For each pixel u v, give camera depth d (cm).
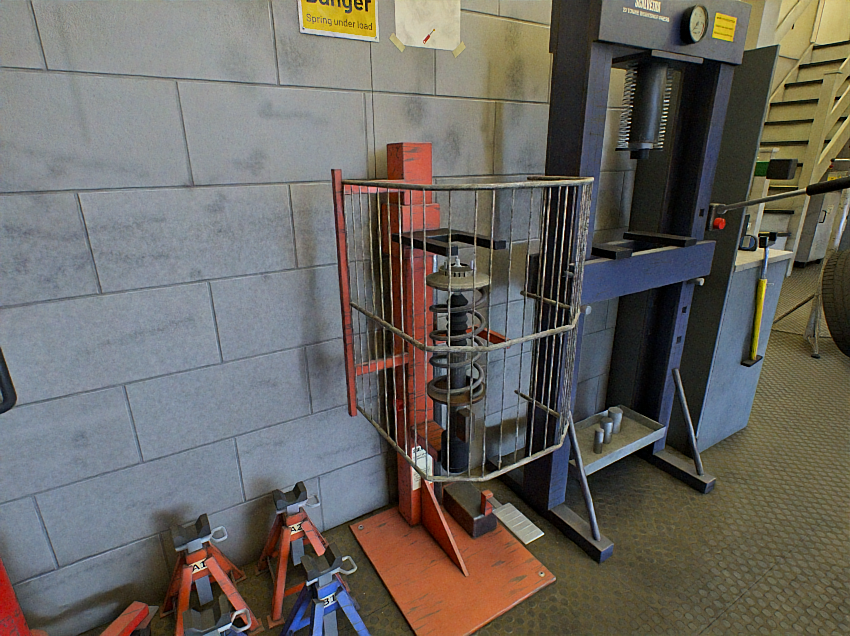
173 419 118.7
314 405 138.9
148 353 111.4
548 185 83.9
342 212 110.4
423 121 132.2
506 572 136.2
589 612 125.0
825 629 119.3
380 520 156.7
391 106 126.1
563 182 85.6
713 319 171.7
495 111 143.9
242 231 115.0
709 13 126.3
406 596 129.1
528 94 148.7
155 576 127.6
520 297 171.7
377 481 159.9
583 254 101.8
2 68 85.5
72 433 107.6
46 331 99.8
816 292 290.9
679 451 192.8
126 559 122.1
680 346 170.8
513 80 144.3
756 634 118.4
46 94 89.5
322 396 139.5
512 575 135.1
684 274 152.6
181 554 117.6
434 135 135.3
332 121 119.1
